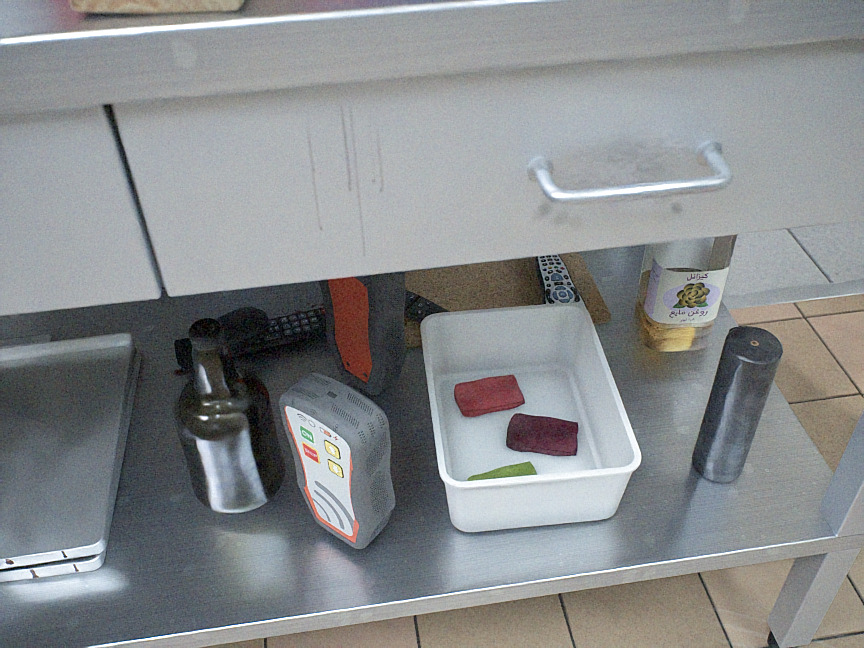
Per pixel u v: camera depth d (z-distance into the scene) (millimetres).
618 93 502
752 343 856
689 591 1156
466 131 503
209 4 434
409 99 484
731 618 1125
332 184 513
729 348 850
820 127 539
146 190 497
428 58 457
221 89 451
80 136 469
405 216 536
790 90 518
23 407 1039
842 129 543
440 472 853
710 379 1082
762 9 468
